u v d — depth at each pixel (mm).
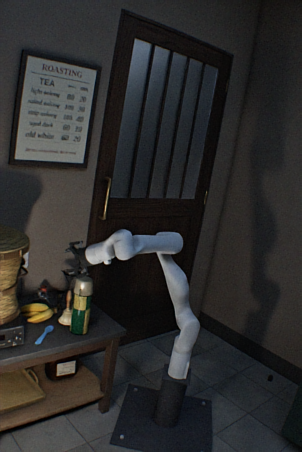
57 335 1636
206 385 2291
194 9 2108
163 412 1833
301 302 2388
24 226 1839
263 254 2594
